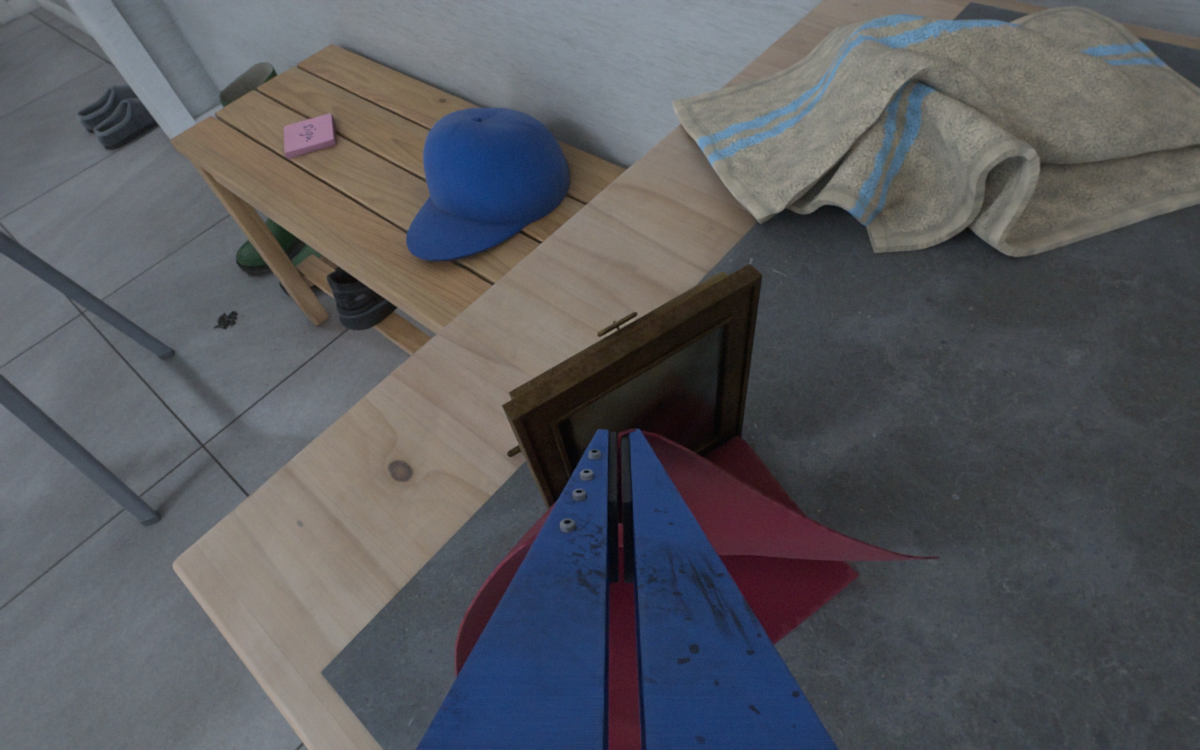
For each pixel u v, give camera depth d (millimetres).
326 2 1114
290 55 1366
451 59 982
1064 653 217
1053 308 297
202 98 1848
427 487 286
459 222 801
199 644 1026
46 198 1824
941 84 310
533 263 359
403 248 823
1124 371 274
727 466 262
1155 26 423
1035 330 291
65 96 2168
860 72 326
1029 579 232
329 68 1117
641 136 819
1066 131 322
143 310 1500
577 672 85
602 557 108
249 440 1245
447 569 262
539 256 362
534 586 102
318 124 998
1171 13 413
